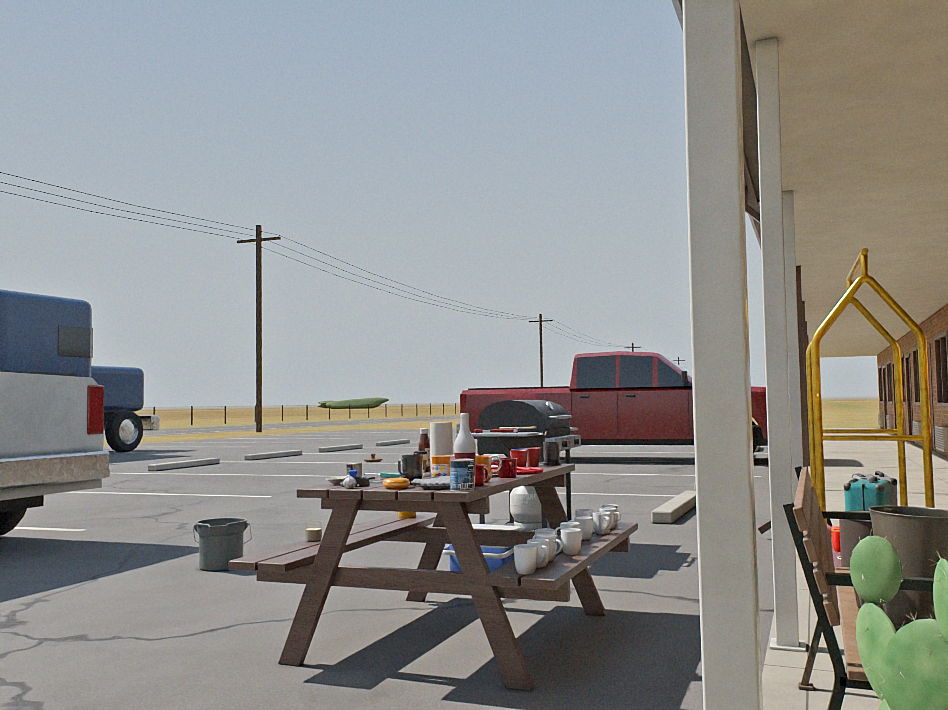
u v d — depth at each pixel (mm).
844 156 5651
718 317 1479
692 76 1514
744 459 1453
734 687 1442
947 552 2270
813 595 2028
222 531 5564
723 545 1458
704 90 1505
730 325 1471
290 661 3514
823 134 5174
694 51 1515
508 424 5840
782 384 3702
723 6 1501
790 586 3654
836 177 6179
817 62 4075
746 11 3528
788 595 3655
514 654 3177
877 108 4737
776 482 3692
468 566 3257
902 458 4918
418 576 3371
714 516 1466
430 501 3367
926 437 4052
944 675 1551
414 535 4587
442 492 3157
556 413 6094
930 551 2279
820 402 4212
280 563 3393
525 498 6065
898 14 3593
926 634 1577
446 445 4258
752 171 6046
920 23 3685
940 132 5191
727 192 1483
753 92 4504
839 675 2002
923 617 2297
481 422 5911
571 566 3230
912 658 1592
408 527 4409
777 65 3773
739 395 1460
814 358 4226
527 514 6058
